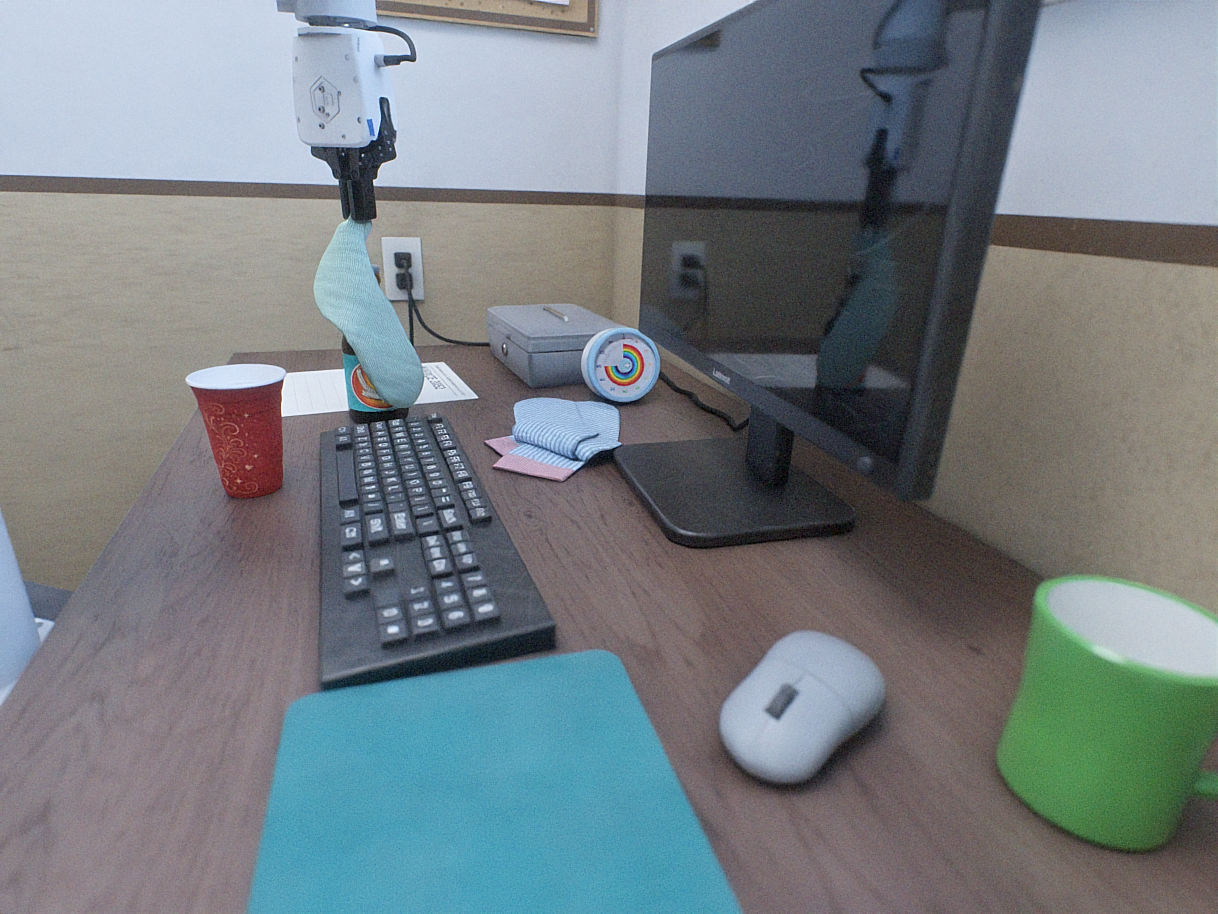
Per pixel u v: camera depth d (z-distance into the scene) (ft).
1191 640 1.069
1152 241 1.506
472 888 0.934
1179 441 1.491
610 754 1.163
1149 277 1.518
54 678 1.313
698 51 2.100
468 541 1.717
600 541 1.889
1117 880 0.989
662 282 2.534
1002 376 1.892
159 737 1.184
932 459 1.319
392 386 2.618
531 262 4.511
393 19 3.804
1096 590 1.143
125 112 3.572
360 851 0.981
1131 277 1.553
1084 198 1.638
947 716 1.292
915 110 1.230
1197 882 0.990
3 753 1.141
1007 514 1.916
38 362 3.830
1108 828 1.020
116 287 3.825
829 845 1.028
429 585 1.560
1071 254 1.679
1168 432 1.510
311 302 4.170
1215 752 1.228
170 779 1.103
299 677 1.337
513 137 4.213
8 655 1.483
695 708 1.291
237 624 1.489
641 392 3.076
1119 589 1.133
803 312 1.628
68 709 1.239
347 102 2.203
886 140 1.309
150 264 3.838
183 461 2.323
